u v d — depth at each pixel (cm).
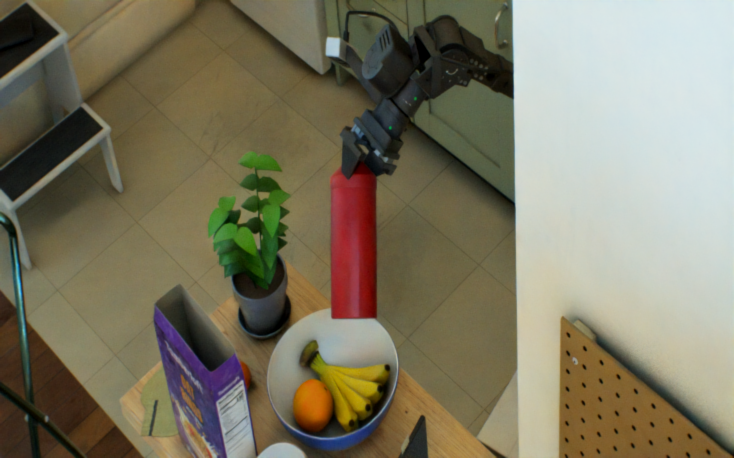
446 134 417.6
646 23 133.1
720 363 146.8
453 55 220.5
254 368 268.9
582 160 150.0
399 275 407.0
